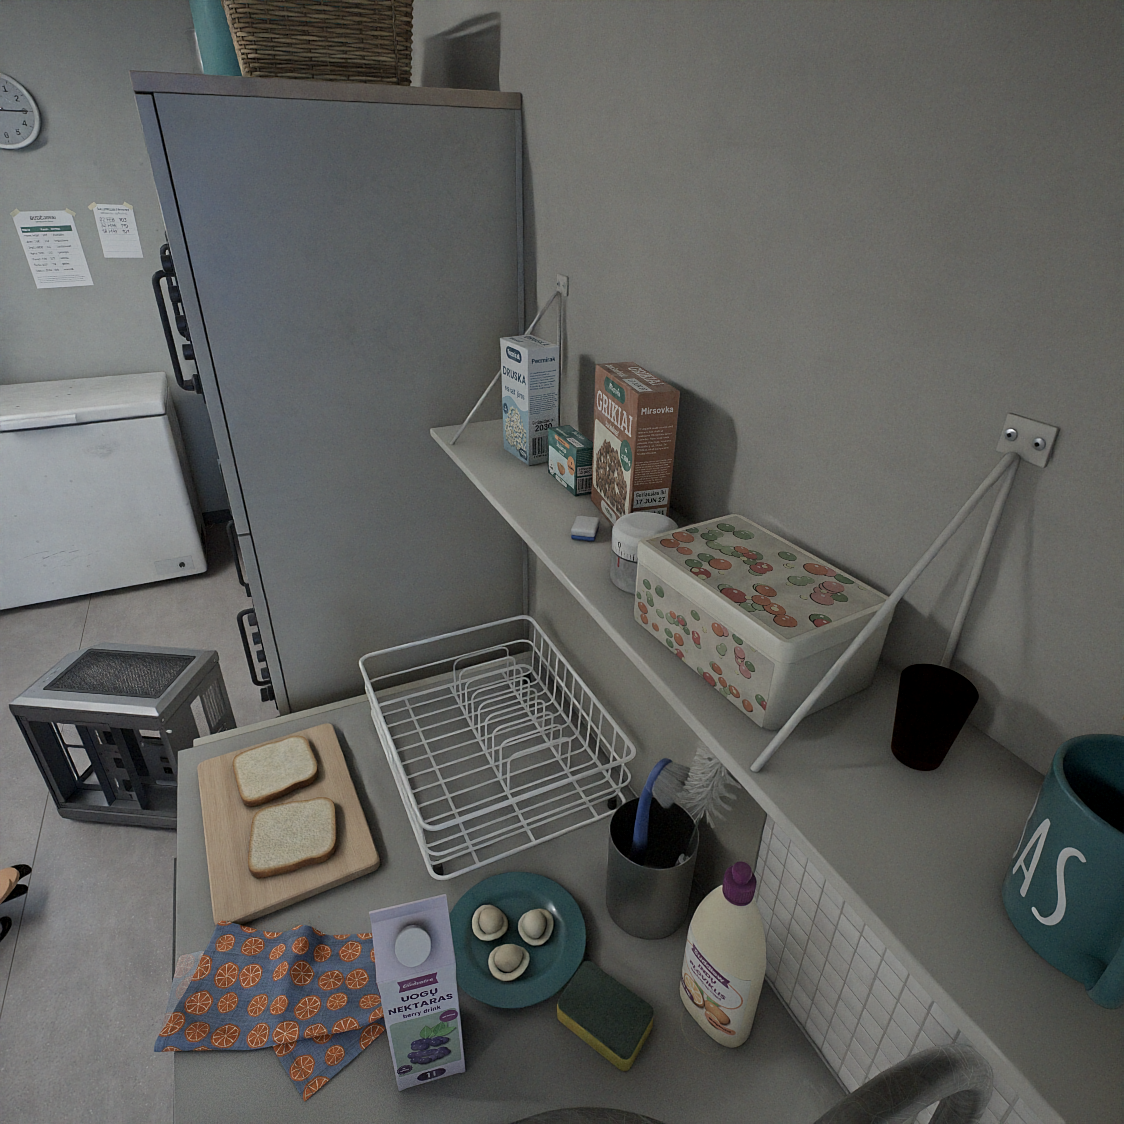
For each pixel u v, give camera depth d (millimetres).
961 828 425
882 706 521
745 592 512
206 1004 778
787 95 550
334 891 905
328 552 1138
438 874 920
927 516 508
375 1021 767
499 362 1118
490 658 1378
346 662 1244
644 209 755
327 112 879
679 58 656
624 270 815
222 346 944
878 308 512
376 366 1041
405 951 621
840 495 580
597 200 839
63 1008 1633
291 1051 740
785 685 475
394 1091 711
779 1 539
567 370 1004
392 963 627
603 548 730
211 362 949
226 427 993
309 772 1042
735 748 481
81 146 2916
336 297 977
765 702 487
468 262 1031
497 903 885
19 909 1846
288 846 930
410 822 1001
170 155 833
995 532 457
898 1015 627
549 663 1288
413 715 1165
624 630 602
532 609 1347
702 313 699
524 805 1030
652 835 912
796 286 579
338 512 1115
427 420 1110
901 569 538
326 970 812
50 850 2004
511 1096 708
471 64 1104
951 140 439
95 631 2934
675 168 693
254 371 974
